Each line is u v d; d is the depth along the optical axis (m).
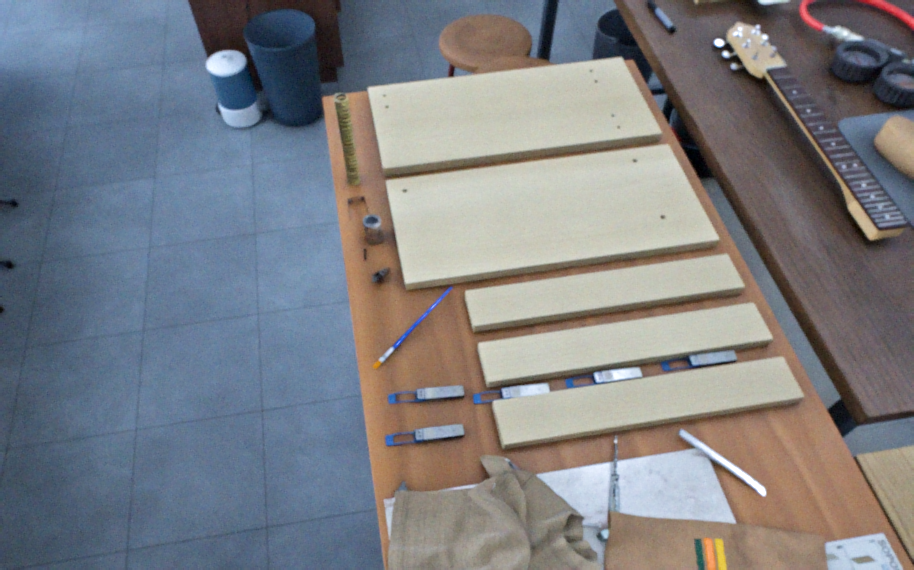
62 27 2.932
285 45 2.467
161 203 2.342
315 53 2.358
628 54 2.355
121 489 1.776
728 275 0.999
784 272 1.024
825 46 1.327
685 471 0.851
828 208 1.093
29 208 2.341
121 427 1.875
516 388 0.912
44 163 2.463
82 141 2.525
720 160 1.158
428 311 0.980
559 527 0.793
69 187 2.393
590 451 0.871
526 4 2.962
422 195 1.099
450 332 0.975
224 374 1.962
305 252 2.208
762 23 1.372
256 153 2.471
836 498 0.832
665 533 0.805
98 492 1.773
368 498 1.751
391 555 0.786
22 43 2.873
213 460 1.816
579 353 0.930
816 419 0.890
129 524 1.724
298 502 1.748
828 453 0.864
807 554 0.779
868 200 1.047
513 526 0.770
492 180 1.115
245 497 1.758
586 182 1.109
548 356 0.928
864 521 0.816
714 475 0.847
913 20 1.343
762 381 0.901
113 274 2.173
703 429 0.885
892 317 0.976
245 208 2.321
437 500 0.830
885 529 0.810
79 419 1.890
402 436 0.887
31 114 2.616
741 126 1.204
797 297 1.000
